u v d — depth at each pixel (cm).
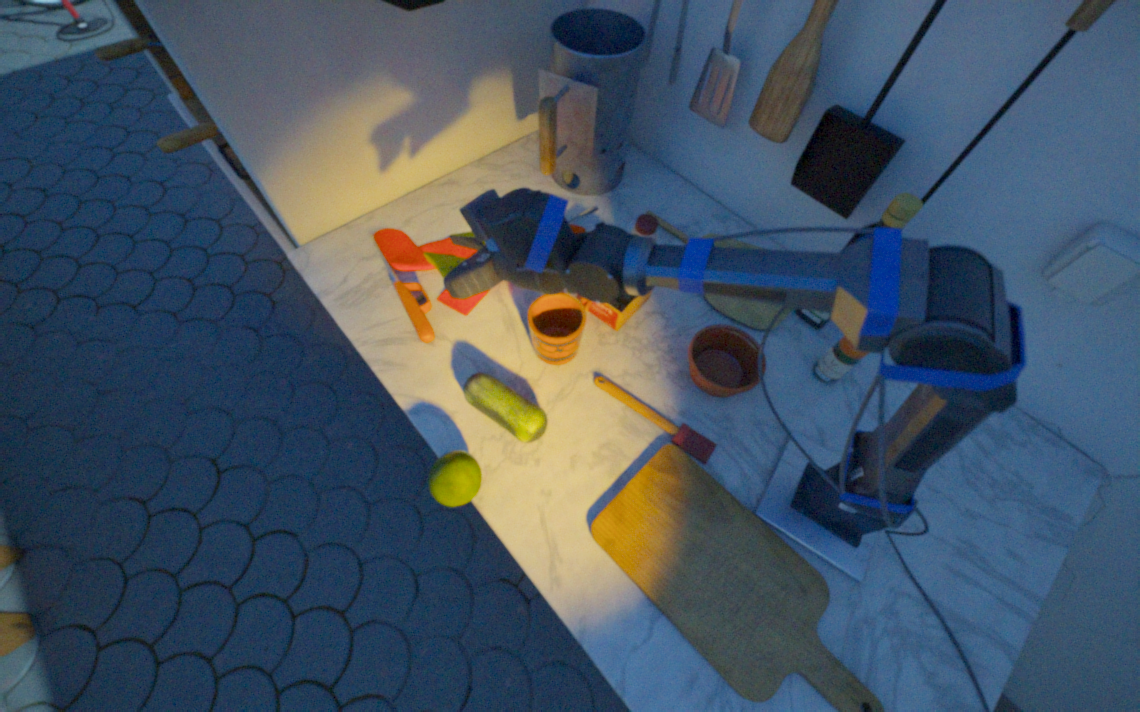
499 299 82.2
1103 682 93.1
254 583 132.3
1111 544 76.6
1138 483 68.7
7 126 231.7
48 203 205.6
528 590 134.3
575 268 43.5
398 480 149.1
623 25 82.7
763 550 60.7
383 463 151.7
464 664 124.5
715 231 93.5
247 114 67.4
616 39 85.2
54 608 127.1
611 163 92.1
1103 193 54.6
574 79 77.1
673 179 101.3
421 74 81.1
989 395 34.2
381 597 131.8
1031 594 60.8
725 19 76.3
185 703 117.7
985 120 58.9
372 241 86.8
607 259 42.4
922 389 41.5
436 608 131.0
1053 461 70.7
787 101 69.6
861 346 34.7
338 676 122.1
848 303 33.5
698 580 58.5
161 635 125.3
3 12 288.1
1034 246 62.3
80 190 210.7
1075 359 66.0
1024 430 73.2
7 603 127.2
